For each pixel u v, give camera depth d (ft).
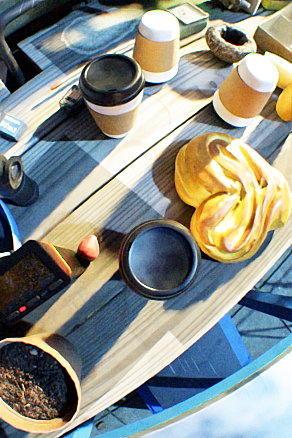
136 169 1.072
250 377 0.907
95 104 0.777
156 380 2.720
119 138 1.092
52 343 0.789
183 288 0.657
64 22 1.218
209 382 2.726
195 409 0.877
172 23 0.809
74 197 1.045
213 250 0.934
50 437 0.861
